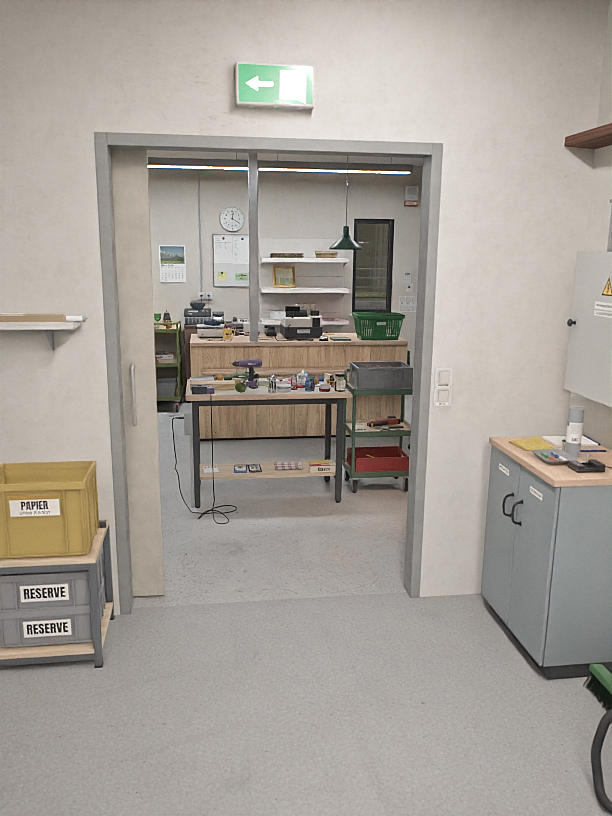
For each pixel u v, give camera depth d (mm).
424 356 3316
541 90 3117
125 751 2479
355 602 3546
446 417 3406
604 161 3133
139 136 2928
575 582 2820
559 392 3459
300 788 2318
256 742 2532
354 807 2241
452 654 3098
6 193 2910
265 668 2980
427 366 3330
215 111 2950
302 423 6557
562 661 2897
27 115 2855
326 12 2923
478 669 2989
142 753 2470
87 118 2888
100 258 3019
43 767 2399
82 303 3051
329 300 8375
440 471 3466
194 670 2960
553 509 2740
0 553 2831
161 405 7941
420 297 3320
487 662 3040
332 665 3006
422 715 2689
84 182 2942
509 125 3132
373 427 5202
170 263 8081
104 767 2402
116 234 3153
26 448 3159
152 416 3361
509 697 2803
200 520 4594
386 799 2275
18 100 2838
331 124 3026
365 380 4941
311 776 2371
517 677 2935
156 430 3379
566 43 3086
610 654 2923
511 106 3115
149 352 3291
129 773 2376
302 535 4371
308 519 4631
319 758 2455
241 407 6442
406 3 2958
